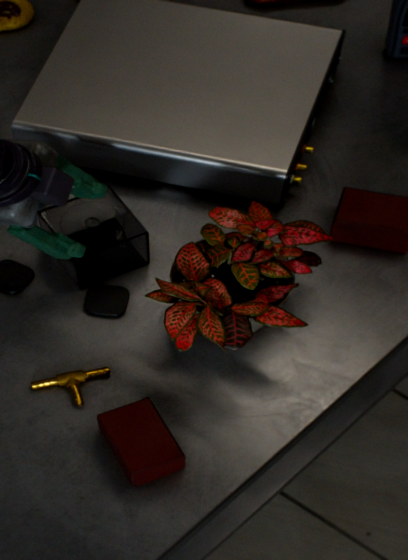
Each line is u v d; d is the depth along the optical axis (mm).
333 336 1129
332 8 1349
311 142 1251
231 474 1061
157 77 1208
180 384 1110
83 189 1082
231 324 1012
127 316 1150
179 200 1219
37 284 1174
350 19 1339
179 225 1203
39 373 1122
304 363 1116
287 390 1102
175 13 1254
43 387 1115
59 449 1081
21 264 1178
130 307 1156
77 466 1072
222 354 1124
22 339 1142
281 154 1151
